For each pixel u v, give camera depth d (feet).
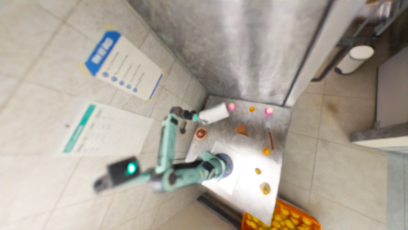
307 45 1.192
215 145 3.029
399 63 3.321
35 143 1.108
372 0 3.724
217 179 2.182
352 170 3.827
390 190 3.397
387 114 3.328
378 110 3.635
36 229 1.220
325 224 3.699
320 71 5.147
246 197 2.430
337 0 0.829
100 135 1.530
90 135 1.442
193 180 1.481
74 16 1.158
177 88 2.567
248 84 2.334
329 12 0.928
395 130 2.726
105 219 1.801
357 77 4.544
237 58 1.726
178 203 3.566
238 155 2.715
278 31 1.158
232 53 1.662
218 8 1.143
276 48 1.346
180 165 1.787
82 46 1.243
